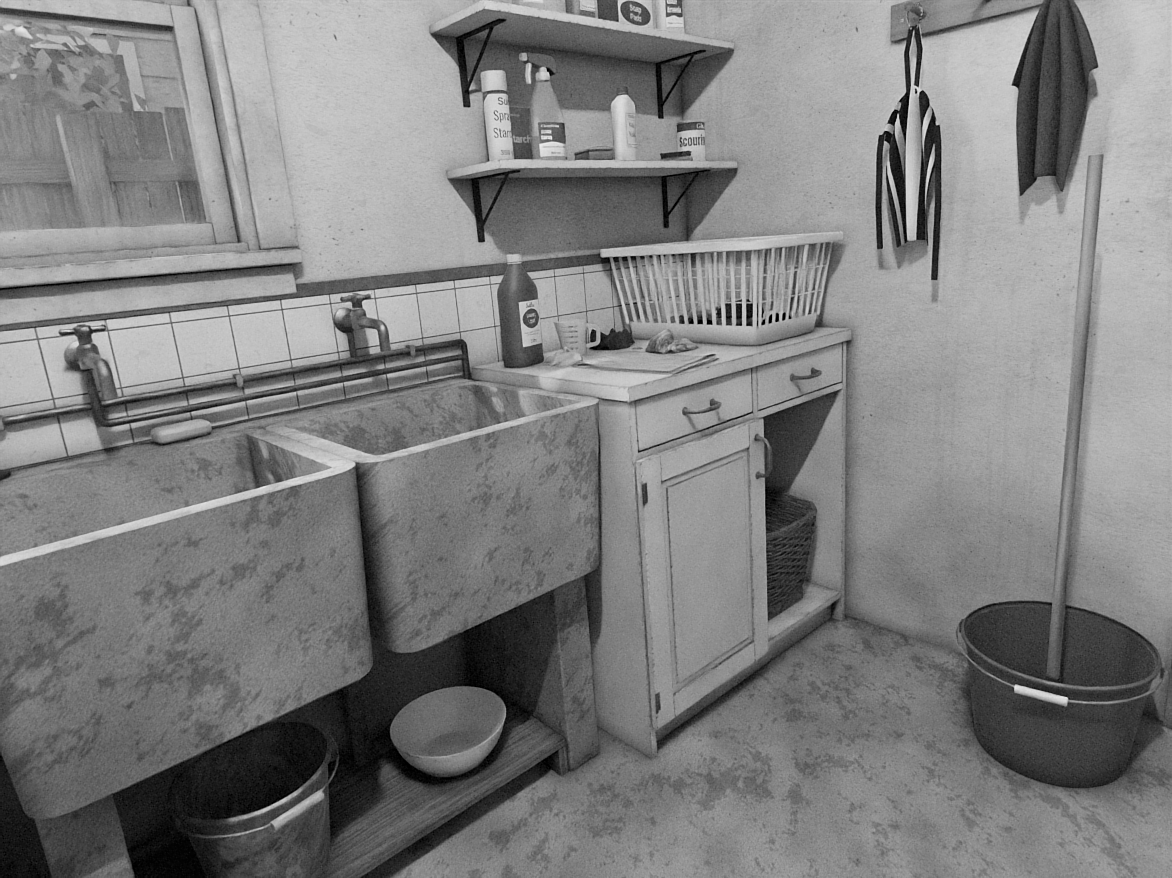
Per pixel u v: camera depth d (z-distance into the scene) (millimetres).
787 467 2325
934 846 1465
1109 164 1601
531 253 2052
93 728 999
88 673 983
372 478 1228
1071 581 1840
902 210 1886
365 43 1673
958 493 1996
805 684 2007
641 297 2251
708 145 2325
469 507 1350
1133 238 1599
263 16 1527
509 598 1453
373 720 1913
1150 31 1505
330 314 1692
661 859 1485
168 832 1570
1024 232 1747
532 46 1958
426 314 1853
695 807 1611
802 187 2128
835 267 2108
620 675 1785
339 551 1193
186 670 1067
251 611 1115
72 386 1386
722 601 1843
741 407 1821
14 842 1426
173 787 1342
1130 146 1569
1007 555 1939
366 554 1301
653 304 2284
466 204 1897
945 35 1776
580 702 1731
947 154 1830
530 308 1861
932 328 1950
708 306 2344
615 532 1681
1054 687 1505
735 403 1803
